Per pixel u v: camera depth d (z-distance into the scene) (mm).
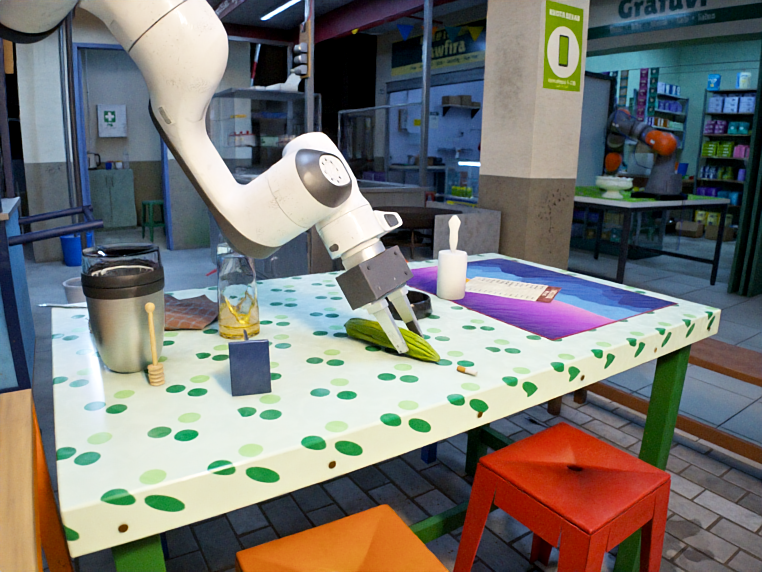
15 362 1590
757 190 3802
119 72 6481
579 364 792
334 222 737
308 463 550
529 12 1973
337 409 619
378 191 2581
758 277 3997
